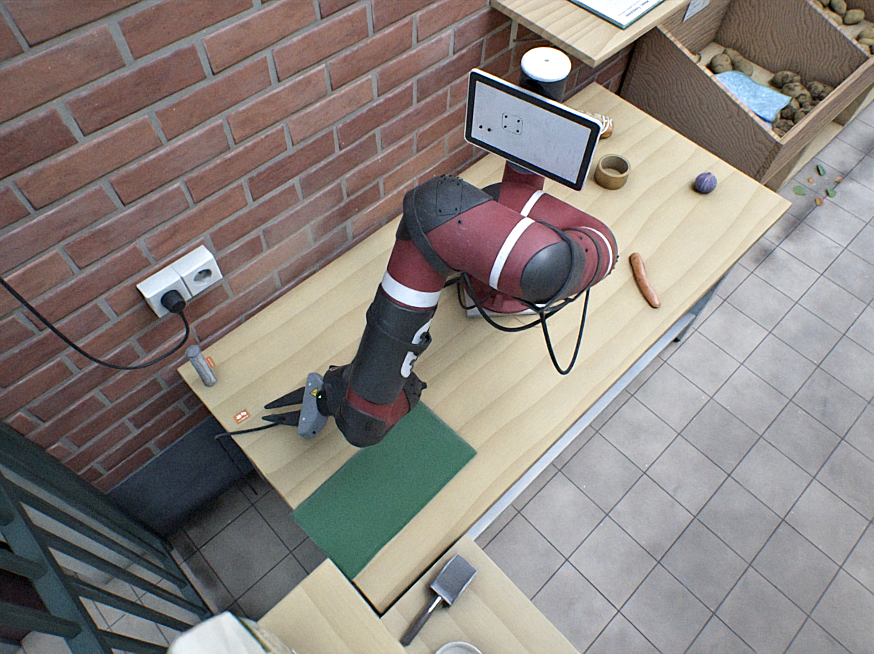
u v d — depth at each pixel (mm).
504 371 1437
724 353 2347
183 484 1806
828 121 2221
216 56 1010
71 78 874
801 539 1995
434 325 1497
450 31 1378
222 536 1954
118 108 950
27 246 989
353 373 996
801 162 2739
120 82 927
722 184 1767
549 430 1364
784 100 2209
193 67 995
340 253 1626
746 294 2493
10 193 915
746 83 2257
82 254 1069
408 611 1122
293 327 1485
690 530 2000
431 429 1350
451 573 1146
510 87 1086
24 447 1200
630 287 1571
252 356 1441
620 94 2198
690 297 1559
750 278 2535
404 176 1609
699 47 2398
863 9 2551
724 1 2282
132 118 979
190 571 1898
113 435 1443
